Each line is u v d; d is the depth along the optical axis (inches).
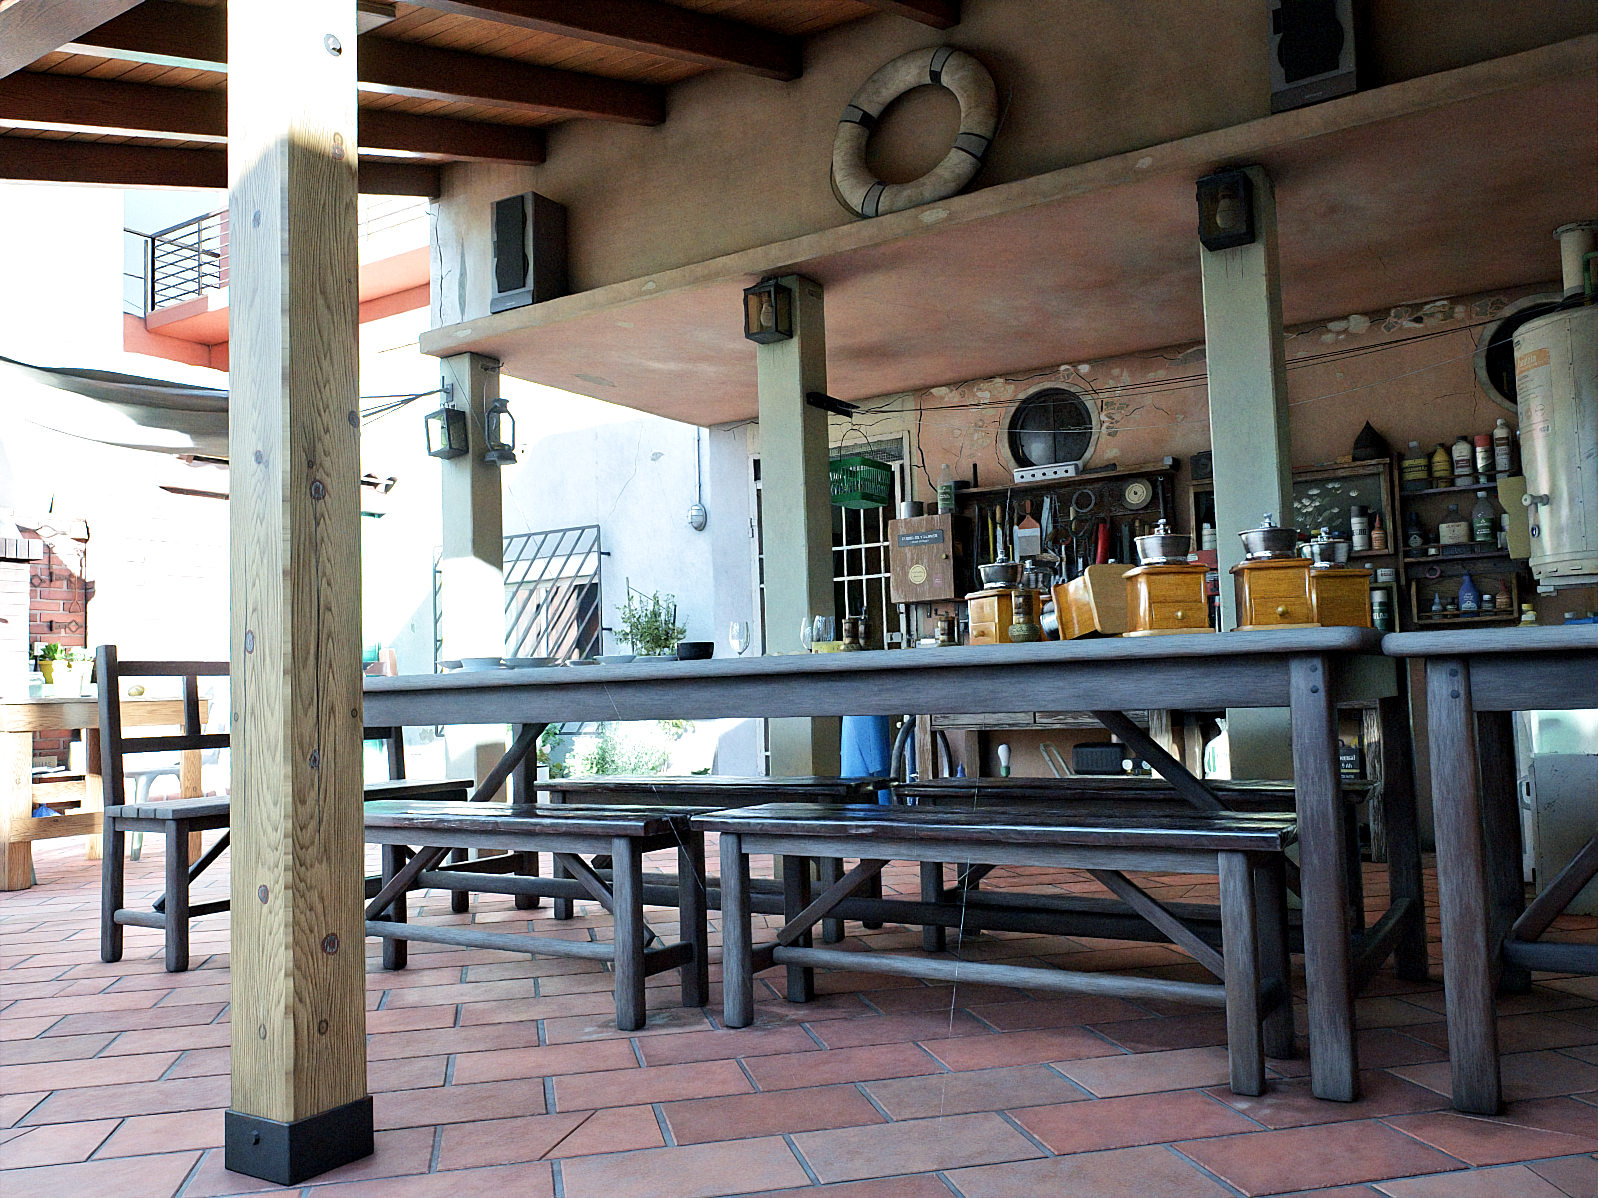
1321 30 142.67
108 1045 109.97
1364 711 194.35
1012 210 162.27
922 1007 113.45
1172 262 184.44
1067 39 168.59
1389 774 118.68
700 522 321.87
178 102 160.80
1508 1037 98.10
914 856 100.66
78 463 333.65
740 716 111.21
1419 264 188.98
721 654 280.22
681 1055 100.61
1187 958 129.90
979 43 175.37
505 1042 106.27
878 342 221.50
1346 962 84.58
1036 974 99.83
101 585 325.76
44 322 455.27
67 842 291.07
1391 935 105.30
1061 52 168.97
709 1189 72.98
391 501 385.81
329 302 82.17
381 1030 111.54
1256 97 155.35
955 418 252.51
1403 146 146.64
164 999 127.10
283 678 77.90
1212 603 214.22
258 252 80.90
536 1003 119.75
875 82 179.47
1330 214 167.40
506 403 218.80
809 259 178.09
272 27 81.07
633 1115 86.49
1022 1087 89.79
